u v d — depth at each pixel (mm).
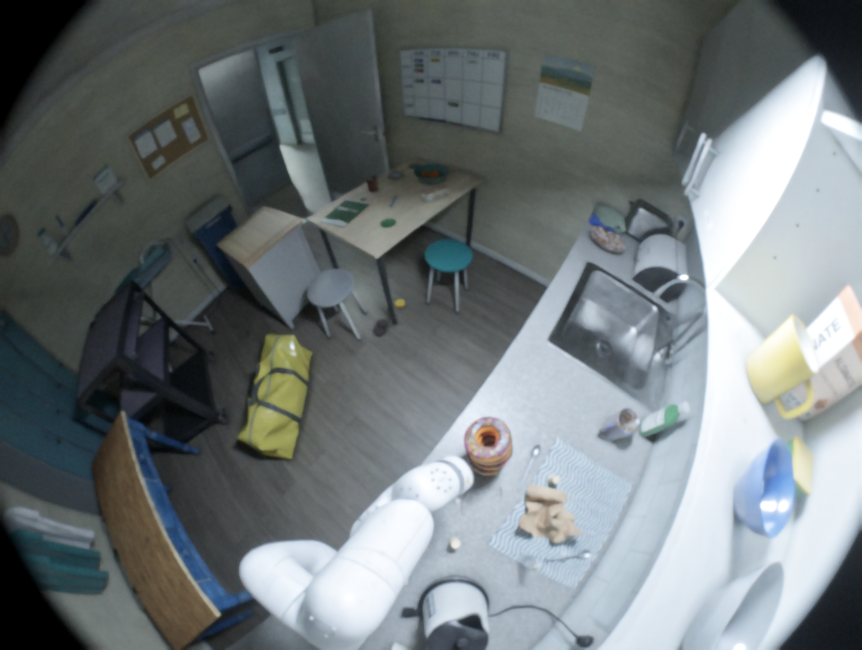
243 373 1801
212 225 1613
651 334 906
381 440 1554
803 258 107
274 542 1142
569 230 1692
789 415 108
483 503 607
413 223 1516
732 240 229
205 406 1349
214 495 1257
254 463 1428
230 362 1853
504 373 815
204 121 1258
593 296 1151
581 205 1498
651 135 880
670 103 674
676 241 962
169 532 579
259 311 2136
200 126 1252
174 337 1983
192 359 1649
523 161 1545
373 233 1477
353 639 121
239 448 1475
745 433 147
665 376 761
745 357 197
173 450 1390
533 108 1219
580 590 425
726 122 242
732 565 70
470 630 280
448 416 1632
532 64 995
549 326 904
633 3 363
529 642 347
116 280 1216
